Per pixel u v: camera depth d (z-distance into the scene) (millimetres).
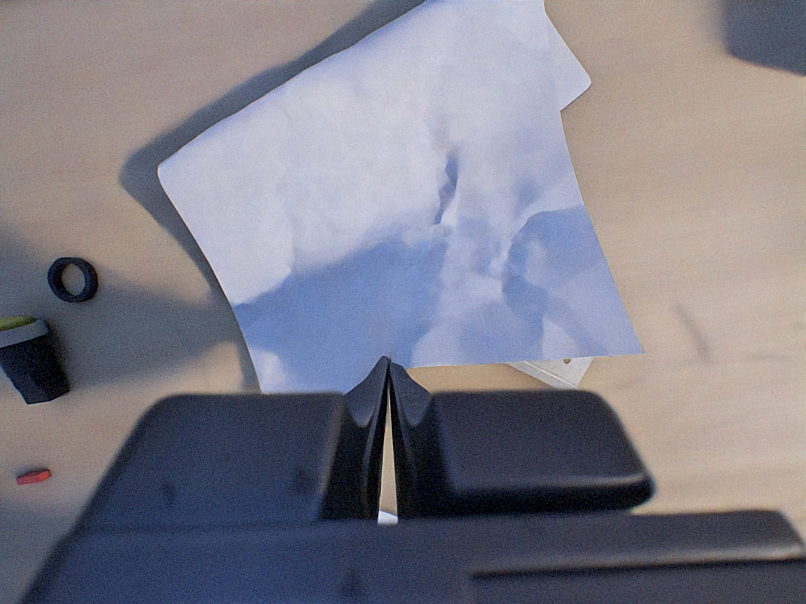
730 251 179
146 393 210
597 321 121
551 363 190
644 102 173
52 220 200
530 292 133
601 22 170
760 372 186
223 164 163
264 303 190
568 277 133
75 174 196
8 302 208
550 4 170
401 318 140
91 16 185
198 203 171
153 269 200
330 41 179
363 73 152
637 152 176
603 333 118
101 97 190
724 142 173
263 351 193
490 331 125
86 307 206
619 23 169
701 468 194
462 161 166
